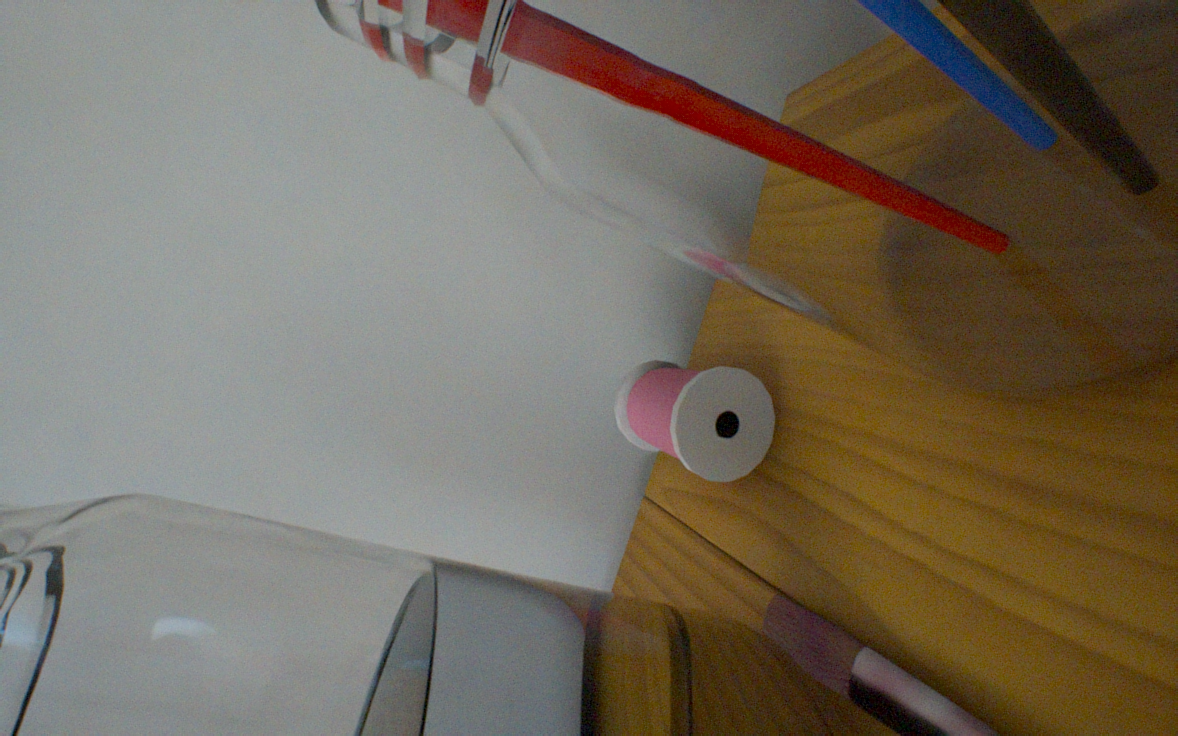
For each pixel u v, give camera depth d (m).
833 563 0.113
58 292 0.162
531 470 0.216
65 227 0.161
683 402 0.135
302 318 0.185
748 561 0.137
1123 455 0.075
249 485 0.182
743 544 0.141
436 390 0.202
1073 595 0.074
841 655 0.098
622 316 0.226
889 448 0.110
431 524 0.204
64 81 0.159
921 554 0.096
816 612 0.113
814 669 0.102
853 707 0.098
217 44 0.173
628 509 0.232
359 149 0.189
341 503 0.193
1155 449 0.072
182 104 0.170
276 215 0.181
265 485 0.184
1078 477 0.079
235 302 0.178
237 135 0.176
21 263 0.158
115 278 0.167
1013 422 0.090
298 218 0.183
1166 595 0.066
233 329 0.178
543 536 0.219
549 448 0.218
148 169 0.168
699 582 0.152
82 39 0.160
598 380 0.224
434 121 0.197
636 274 0.228
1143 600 0.067
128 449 0.170
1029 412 0.088
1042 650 0.075
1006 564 0.083
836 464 0.122
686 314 0.237
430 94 0.196
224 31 0.173
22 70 0.156
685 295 0.236
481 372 0.208
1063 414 0.083
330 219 0.187
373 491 0.196
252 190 0.178
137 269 0.168
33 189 0.158
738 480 0.152
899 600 0.097
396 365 0.197
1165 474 0.070
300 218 0.184
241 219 0.178
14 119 0.156
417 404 0.200
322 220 0.186
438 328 0.201
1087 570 0.074
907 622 0.094
